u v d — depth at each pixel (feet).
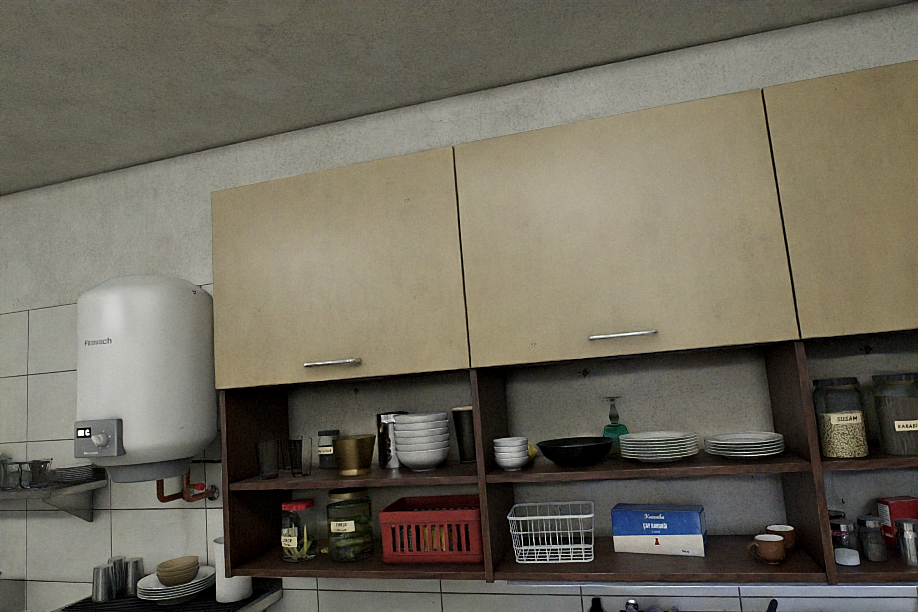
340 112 6.205
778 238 4.072
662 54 5.503
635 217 4.356
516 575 4.401
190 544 6.352
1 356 7.405
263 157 6.611
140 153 6.790
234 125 6.298
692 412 5.093
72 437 6.951
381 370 4.784
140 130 6.226
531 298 4.507
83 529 6.770
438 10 4.635
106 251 7.100
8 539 7.070
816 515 3.937
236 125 6.302
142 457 5.308
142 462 5.344
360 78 5.559
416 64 5.395
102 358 5.297
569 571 4.332
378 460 5.461
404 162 4.923
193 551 6.333
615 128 4.466
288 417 6.164
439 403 5.728
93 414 5.256
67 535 6.826
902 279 3.837
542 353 4.440
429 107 6.108
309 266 5.068
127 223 7.055
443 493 5.624
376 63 5.324
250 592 5.722
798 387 4.046
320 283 5.021
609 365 5.327
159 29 4.575
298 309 5.053
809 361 4.884
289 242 5.148
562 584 4.291
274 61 5.157
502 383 5.499
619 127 4.458
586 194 4.474
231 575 5.050
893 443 3.901
